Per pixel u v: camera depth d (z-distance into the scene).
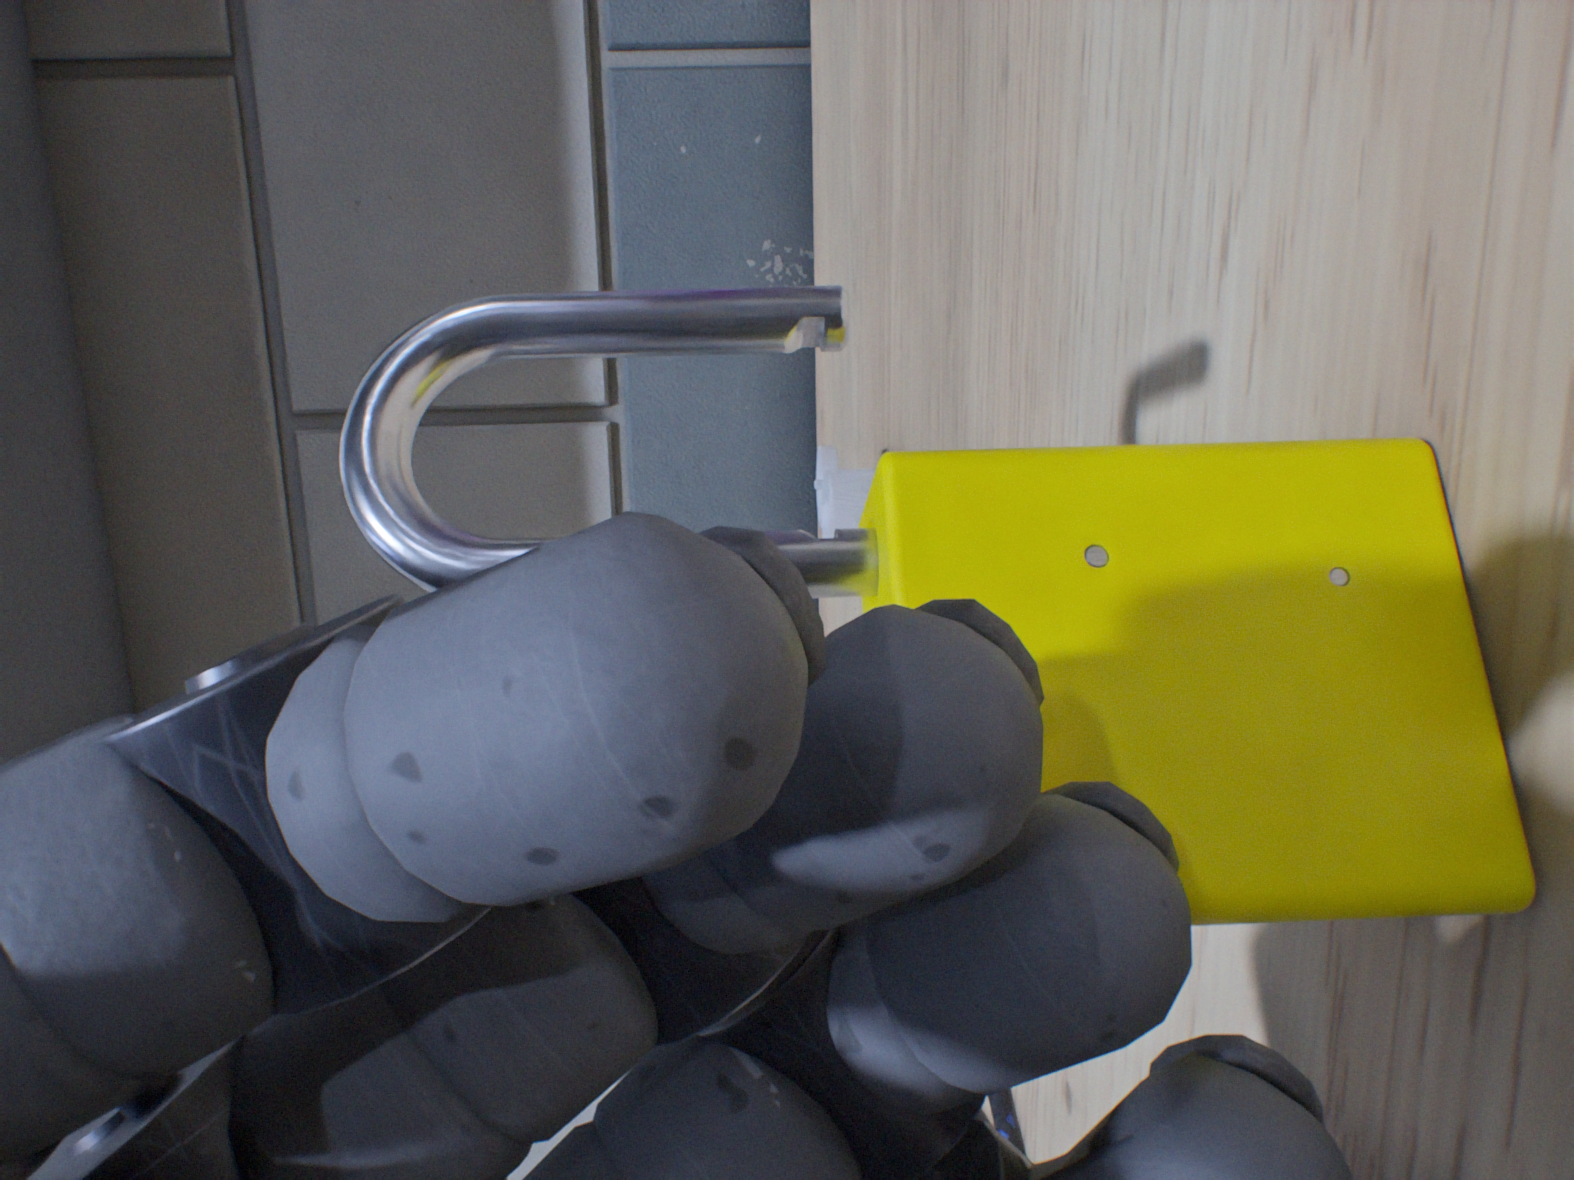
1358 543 0.082
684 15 0.601
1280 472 0.084
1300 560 0.081
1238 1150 0.054
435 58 0.600
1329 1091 0.104
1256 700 0.078
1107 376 0.156
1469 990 0.083
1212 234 0.122
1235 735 0.078
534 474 0.653
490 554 0.087
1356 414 0.095
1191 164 0.127
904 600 0.080
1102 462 0.083
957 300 0.252
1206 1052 0.061
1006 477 0.083
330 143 0.608
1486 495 0.079
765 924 0.051
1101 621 0.080
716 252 0.629
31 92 0.590
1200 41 0.123
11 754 0.557
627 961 0.053
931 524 0.082
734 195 0.622
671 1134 0.060
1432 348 0.085
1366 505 0.083
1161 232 0.136
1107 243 0.155
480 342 0.094
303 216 0.616
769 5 0.602
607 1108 0.063
